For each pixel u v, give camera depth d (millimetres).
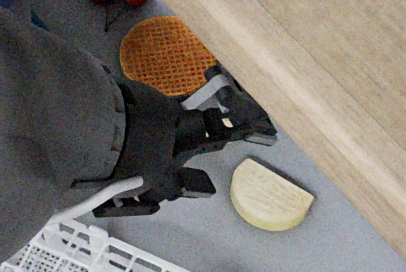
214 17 331
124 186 560
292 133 327
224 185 814
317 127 311
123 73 865
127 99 587
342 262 785
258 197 787
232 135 661
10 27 478
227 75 628
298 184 819
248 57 325
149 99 596
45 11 895
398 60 321
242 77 336
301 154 834
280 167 826
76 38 882
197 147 636
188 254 780
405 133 306
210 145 647
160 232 788
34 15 817
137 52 868
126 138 570
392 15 330
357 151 303
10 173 429
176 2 348
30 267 730
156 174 601
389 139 305
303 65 317
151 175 598
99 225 788
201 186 722
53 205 470
